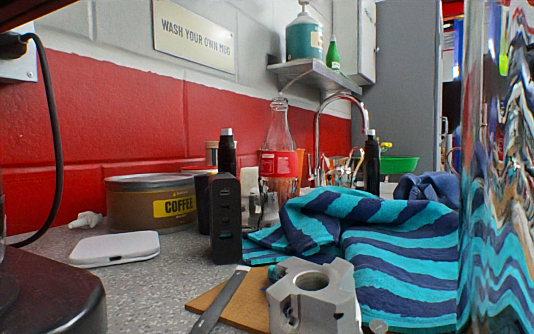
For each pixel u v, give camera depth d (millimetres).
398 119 1689
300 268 169
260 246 348
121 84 563
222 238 308
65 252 352
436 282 222
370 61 1609
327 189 328
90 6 513
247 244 351
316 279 167
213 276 280
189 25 698
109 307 228
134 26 584
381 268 224
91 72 517
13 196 428
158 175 521
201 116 743
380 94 1726
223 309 208
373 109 1750
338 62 1362
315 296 142
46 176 462
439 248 258
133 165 588
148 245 335
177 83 677
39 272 200
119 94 560
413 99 1646
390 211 294
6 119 420
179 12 672
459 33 5254
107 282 271
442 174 544
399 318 181
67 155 487
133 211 408
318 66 945
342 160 509
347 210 303
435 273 232
